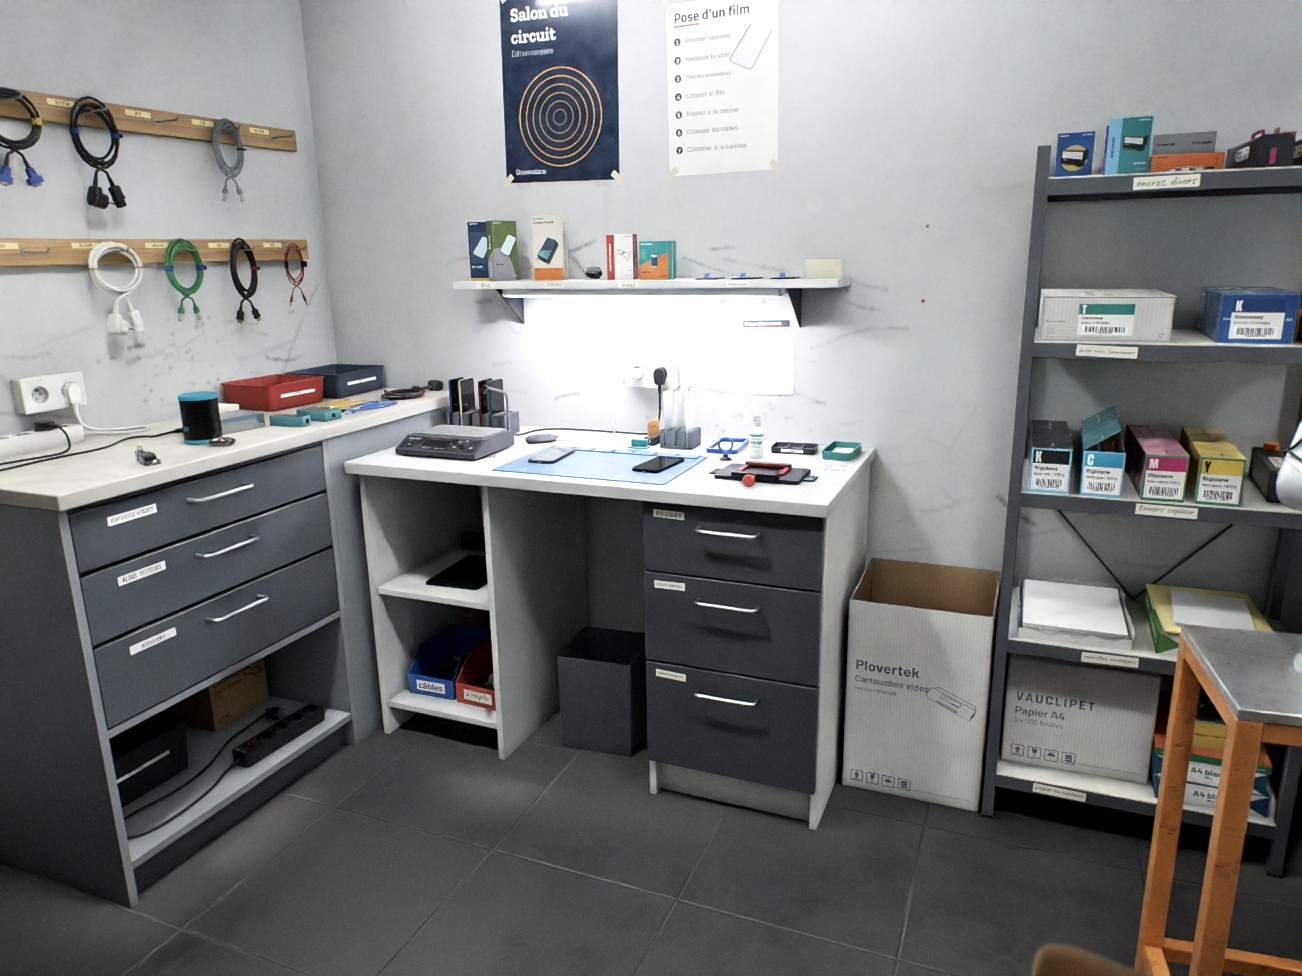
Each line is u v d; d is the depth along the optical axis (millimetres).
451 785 2344
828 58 2242
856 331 2373
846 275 2349
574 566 2748
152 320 2414
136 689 1890
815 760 2072
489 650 2687
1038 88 2084
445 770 2413
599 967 1738
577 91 2509
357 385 2834
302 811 2247
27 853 2029
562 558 2671
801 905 1891
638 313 2598
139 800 2133
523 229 2676
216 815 2152
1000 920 1838
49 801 1945
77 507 1741
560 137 2559
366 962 1762
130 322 2305
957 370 2298
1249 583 2156
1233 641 1401
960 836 2101
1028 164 2128
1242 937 1780
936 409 2341
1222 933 1279
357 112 2801
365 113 2791
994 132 2140
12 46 2036
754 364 2497
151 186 2379
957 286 2251
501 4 2535
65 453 2057
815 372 2440
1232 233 2006
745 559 2016
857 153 2268
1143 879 1948
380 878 1999
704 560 2056
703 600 2081
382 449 2549
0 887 1995
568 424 2773
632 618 2816
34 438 2081
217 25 2525
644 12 2390
